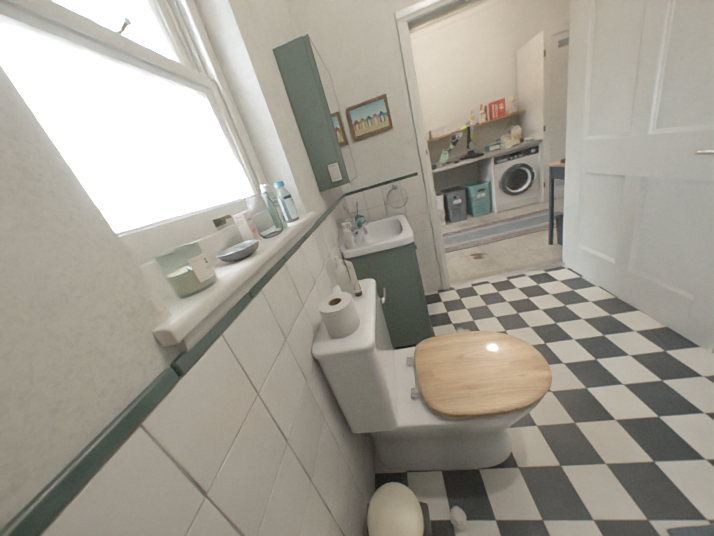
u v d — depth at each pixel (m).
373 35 1.546
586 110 1.481
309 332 0.739
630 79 1.199
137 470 0.257
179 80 0.651
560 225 2.241
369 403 0.761
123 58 0.509
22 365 0.204
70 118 0.401
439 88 3.577
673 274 1.200
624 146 1.289
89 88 0.440
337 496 0.673
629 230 1.367
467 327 1.688
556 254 2.196
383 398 0.747
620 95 1.264
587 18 1.336
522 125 3.537
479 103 3.599
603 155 1.425
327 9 1.518
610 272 1.561
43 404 0.210
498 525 0.818
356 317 0.730
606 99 1.345
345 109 1.725
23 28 0.369
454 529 0.839
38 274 0.225
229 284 0.424
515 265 2.225
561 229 2.243
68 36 0.419
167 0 0.720
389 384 0.799
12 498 0.185
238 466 0.380
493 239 2.852
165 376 0.302
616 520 0.758
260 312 0.525
